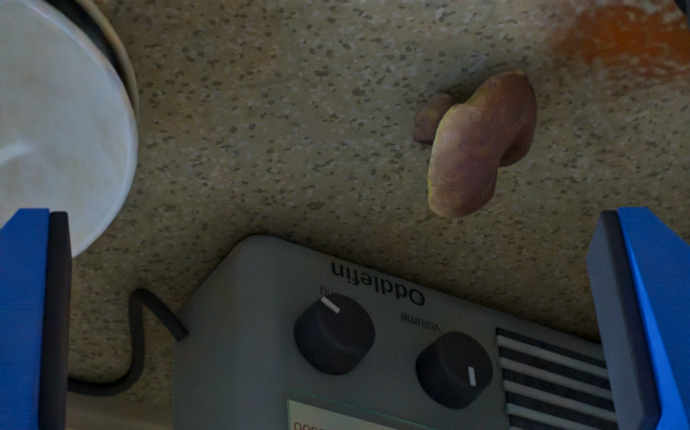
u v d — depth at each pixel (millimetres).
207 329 614
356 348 580
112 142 499
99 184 513
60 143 522
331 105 577
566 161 610
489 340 649
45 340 159
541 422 635
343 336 580
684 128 600
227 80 563
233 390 577
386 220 629
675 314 163
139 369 683
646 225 174
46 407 154
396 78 568
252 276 601
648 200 632
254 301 593
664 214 639
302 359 585
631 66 571
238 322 592
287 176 605
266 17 541
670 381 157
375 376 600
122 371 696
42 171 530
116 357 688
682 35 561
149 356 689
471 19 549
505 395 634
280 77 564
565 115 590
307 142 591
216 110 574
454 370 602
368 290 626
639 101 587
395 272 655
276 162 598
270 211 620
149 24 539
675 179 623
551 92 580
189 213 617
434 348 608
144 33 542
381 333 616
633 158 611
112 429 710
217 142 587
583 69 572
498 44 559
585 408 652
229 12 538
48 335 159
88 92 498
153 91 564
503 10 546
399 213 626
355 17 544
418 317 633
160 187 604
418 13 545
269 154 594
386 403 595
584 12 549
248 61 556
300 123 583
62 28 447
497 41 558
